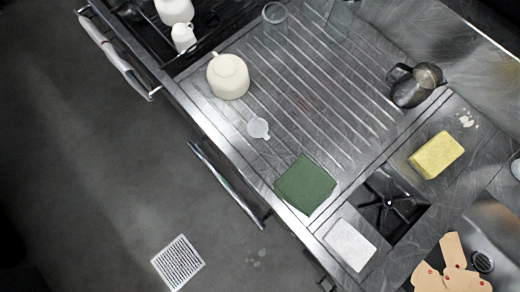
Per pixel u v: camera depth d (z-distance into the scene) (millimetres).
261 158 585
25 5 1748
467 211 652
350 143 597
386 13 636
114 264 1294
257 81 641
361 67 657
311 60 659
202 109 622
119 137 1485
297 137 603
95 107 1537
